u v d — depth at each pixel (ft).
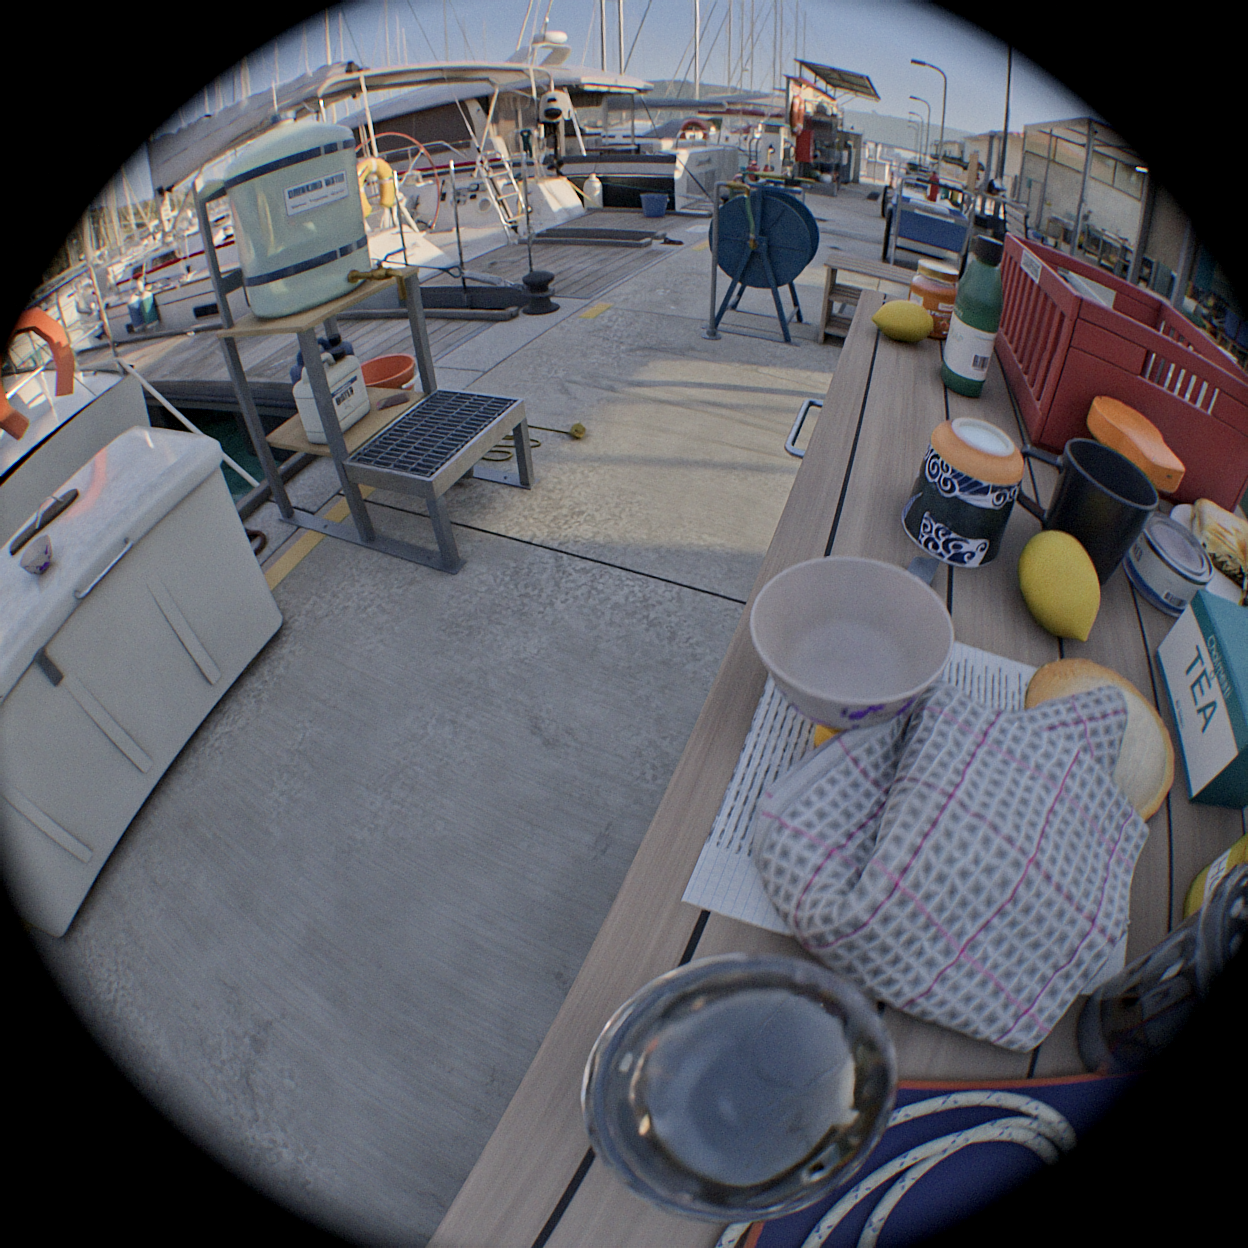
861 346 2.208
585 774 4.023
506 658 4.703
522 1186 0.523
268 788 3.856
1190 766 0.855
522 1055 2.743
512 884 3.486
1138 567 1.238
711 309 8.714
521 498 6.100
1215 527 1.254
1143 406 1.400
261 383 8.728
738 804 0.933
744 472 6.370
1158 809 0.836
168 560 3.433
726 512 5.895
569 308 10.197
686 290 10.920
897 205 11.104
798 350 8.799
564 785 3.967
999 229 17.495
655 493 6.112
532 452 6.697
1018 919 0.642
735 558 5.442
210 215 31.932
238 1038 2.549
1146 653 1.106
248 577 4.281
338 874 3.456
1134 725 0.874
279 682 4.529
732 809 0.928
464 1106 2.492
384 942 3.169
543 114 14.978
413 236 12.839
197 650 3.884
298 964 2.991
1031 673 1.085
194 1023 2.538
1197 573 1.098
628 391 7.693
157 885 3.188
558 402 7.521
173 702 3.754
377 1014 2.839
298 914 3.229
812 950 0.714
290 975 2.930
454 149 20.855
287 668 4.631
